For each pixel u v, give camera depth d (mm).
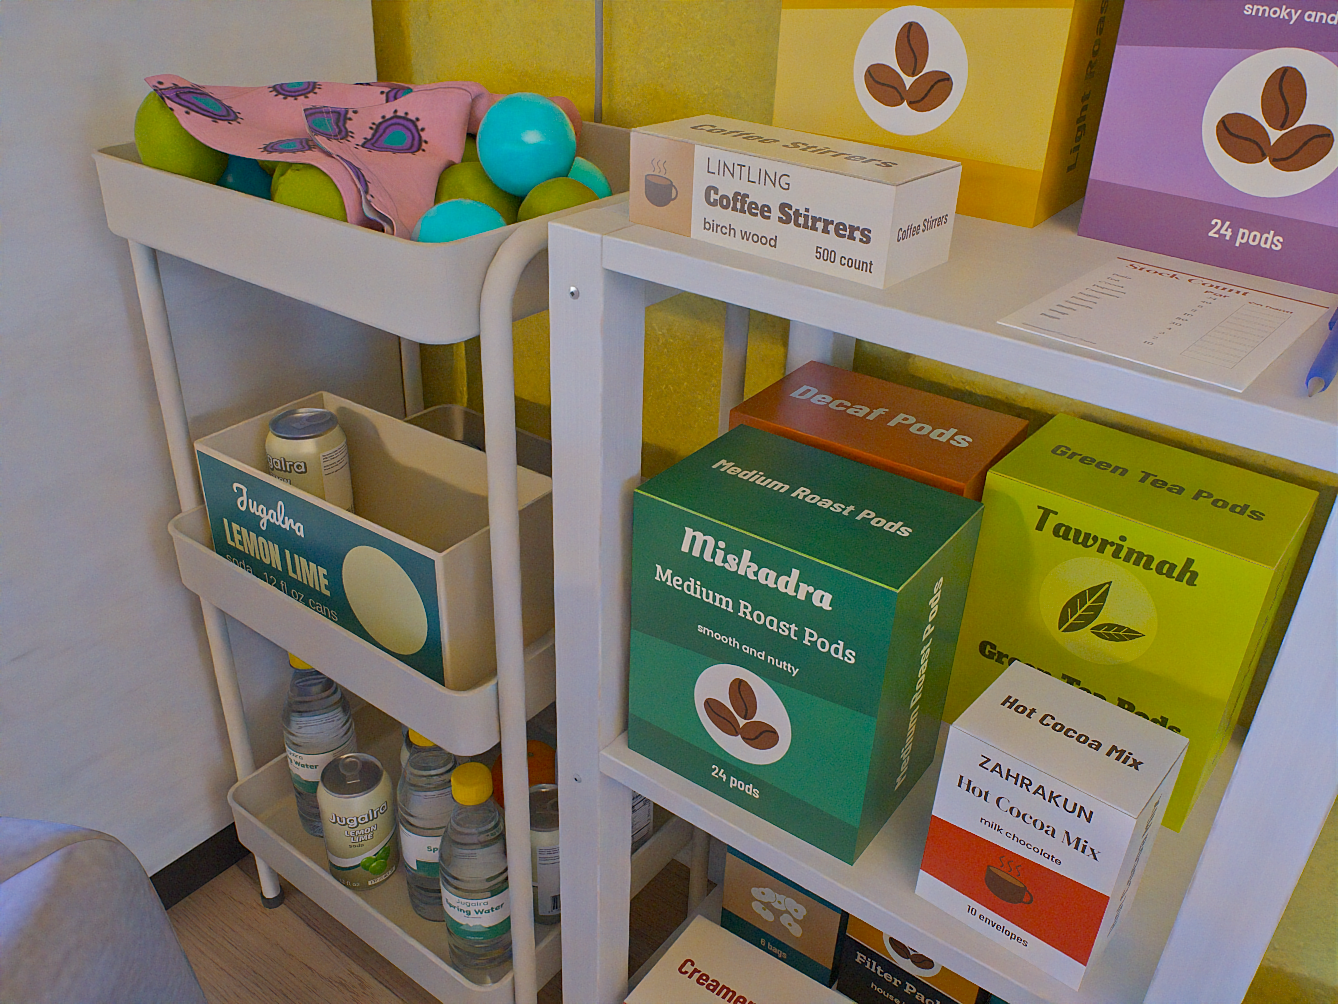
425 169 709
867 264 499
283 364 1020
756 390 942
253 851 1059
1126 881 568
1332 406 402
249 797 1082
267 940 1130
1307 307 498
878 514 618
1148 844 583
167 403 882
